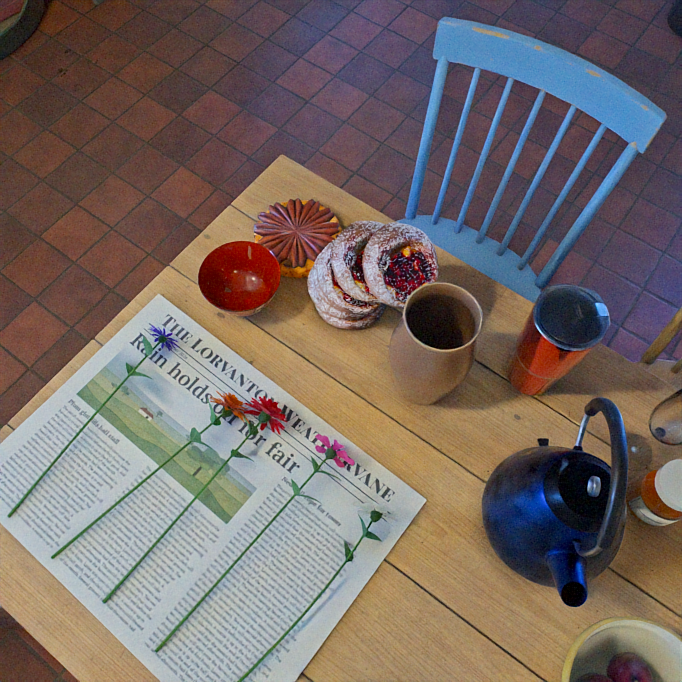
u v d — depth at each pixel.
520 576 0.854
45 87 2.263
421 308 0.887
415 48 2.374
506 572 0.856
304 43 2.378
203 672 0.795
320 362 0.987
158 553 0.856
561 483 0.715
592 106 1.106
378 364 0.987
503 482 0.806
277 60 2.337
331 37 2.395
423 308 0.890
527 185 2.097
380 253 0.849
